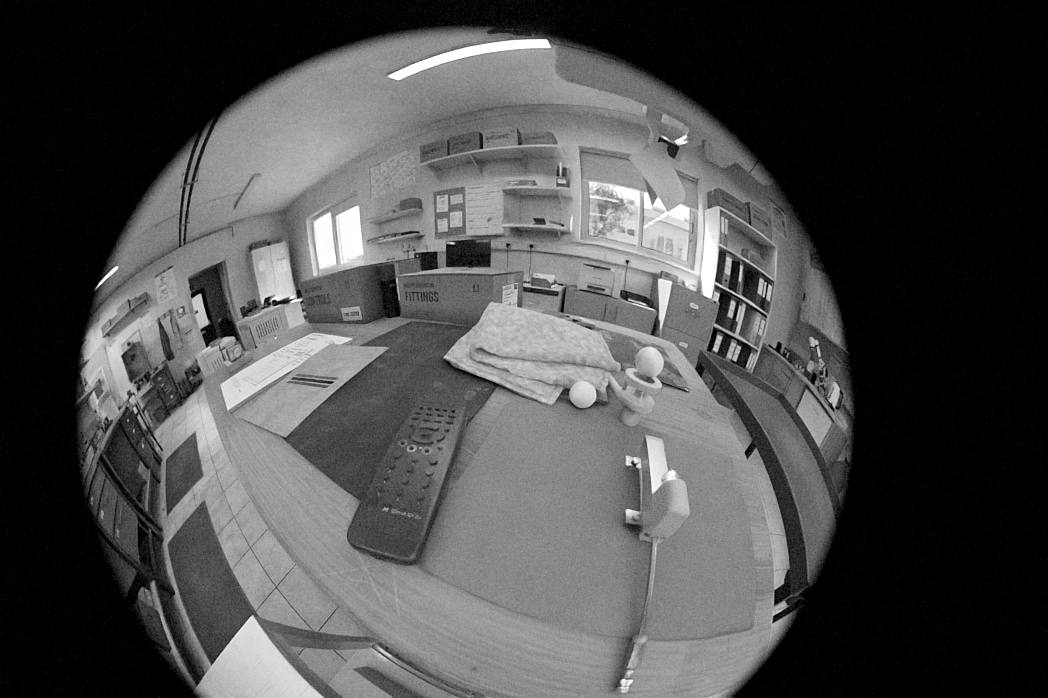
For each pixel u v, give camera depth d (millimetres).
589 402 225
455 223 2055
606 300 1513
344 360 363
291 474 177
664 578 92
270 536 818
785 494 85
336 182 2104
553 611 95
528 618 95
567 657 72
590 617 88
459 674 70
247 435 219
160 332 1394
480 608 102
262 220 2424
